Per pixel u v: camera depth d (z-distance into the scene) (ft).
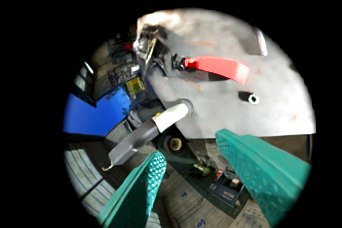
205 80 0.389
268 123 0.229
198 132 0.881
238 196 2.693
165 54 0.374
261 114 0.246
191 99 0.616
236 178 4.560
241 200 3.022
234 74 0.170
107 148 4.707
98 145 3.386
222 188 3.989
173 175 8.759
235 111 0.382
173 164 8.907
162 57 0.421
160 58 0.416
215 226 2.070
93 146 2.579
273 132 0.217
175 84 0.618
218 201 4.205
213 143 5.395
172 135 7.602
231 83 0.285
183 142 8.159
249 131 0.369
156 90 1.007
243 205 2.532
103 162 3.117
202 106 0.578
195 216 3.630
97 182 1.276
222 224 2.003
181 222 3.298
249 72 0.167
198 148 8.103
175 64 0.424
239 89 0.274
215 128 0.624
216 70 0.211
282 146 1.216
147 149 7.486
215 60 0.178
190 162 10.140
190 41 0.192
